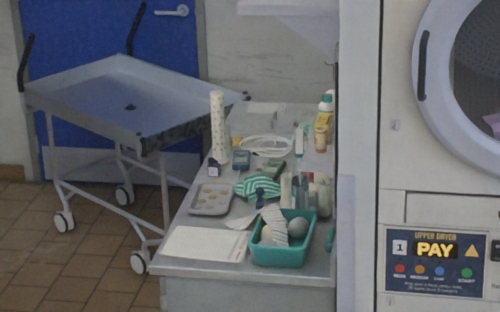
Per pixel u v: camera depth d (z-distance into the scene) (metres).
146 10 5.208
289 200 3.406
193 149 5.487
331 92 3.293
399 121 2.740
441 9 2.556
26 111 4.878
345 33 2.667
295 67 5.190
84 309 4.561
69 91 5.043
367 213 2.871
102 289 4.705
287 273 3.048
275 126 4.038
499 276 2.877
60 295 4.672
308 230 3.206
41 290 4.717
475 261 2.868
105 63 5.236
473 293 2.911
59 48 5.383
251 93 5.292
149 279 4.770
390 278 2.939
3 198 5.574
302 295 3.070
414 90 2.669
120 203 5.450
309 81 5.207
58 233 5.199
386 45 2.660
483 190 2.779
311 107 4.218
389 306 2.982
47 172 5.708
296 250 3.028
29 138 5.631
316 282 3.028
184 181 5.576
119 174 5.631
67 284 4.755
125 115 4.742
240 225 3.312
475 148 2.691
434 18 2.568
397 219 2.862
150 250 5.012
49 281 4.785
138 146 4.307
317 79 5.195
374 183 2.829
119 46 5.317
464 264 2.878
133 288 4.704
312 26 2.830
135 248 5.035
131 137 4.373
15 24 5.363
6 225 5.295
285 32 5.123
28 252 5.035
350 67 2.702
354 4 2.631
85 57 5.378
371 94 2.723
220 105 3.663
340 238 2.915
